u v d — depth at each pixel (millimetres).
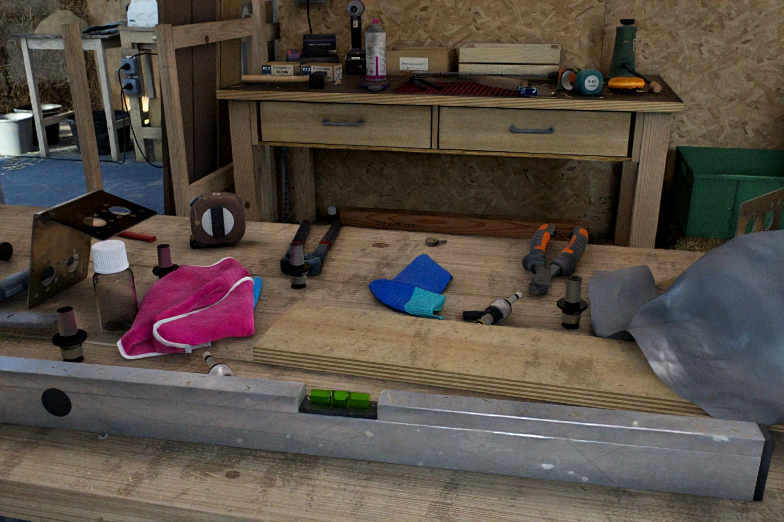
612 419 516
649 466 514
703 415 599
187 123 2352
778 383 608
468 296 841
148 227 1084
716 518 494
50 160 4919
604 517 495
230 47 2568
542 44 2575
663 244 2671
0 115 5175
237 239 1002
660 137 2045
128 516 524
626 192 2650
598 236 2804
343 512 501
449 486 526
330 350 682
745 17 2439
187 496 518
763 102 2515
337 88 2283
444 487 525
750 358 625
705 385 614
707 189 2202
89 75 6443
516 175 2795
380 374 666
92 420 588
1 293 815
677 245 2290
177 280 829
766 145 2559
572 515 497
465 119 2151
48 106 5509
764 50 2460
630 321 735
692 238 2286
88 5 6212
